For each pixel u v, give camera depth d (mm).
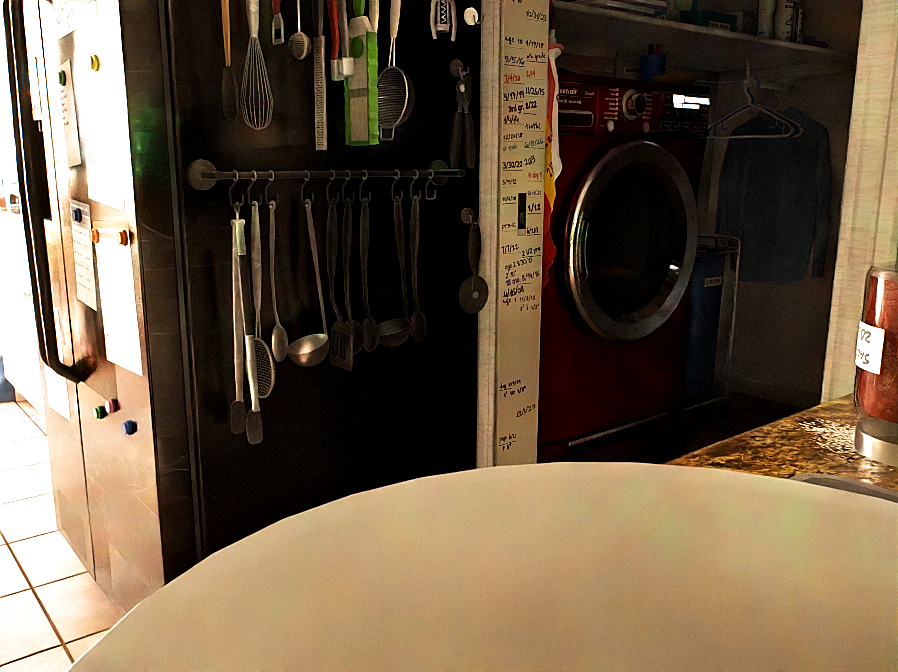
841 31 3340
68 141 1641
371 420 1757
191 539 1535
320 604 218
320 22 1433
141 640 168
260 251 1432
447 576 243
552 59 1935
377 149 1651
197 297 1463
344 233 1548
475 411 1950
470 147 1758
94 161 1518
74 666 152
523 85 1811
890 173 1151
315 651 217
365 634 228
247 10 1358
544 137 1879
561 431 2232
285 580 210
